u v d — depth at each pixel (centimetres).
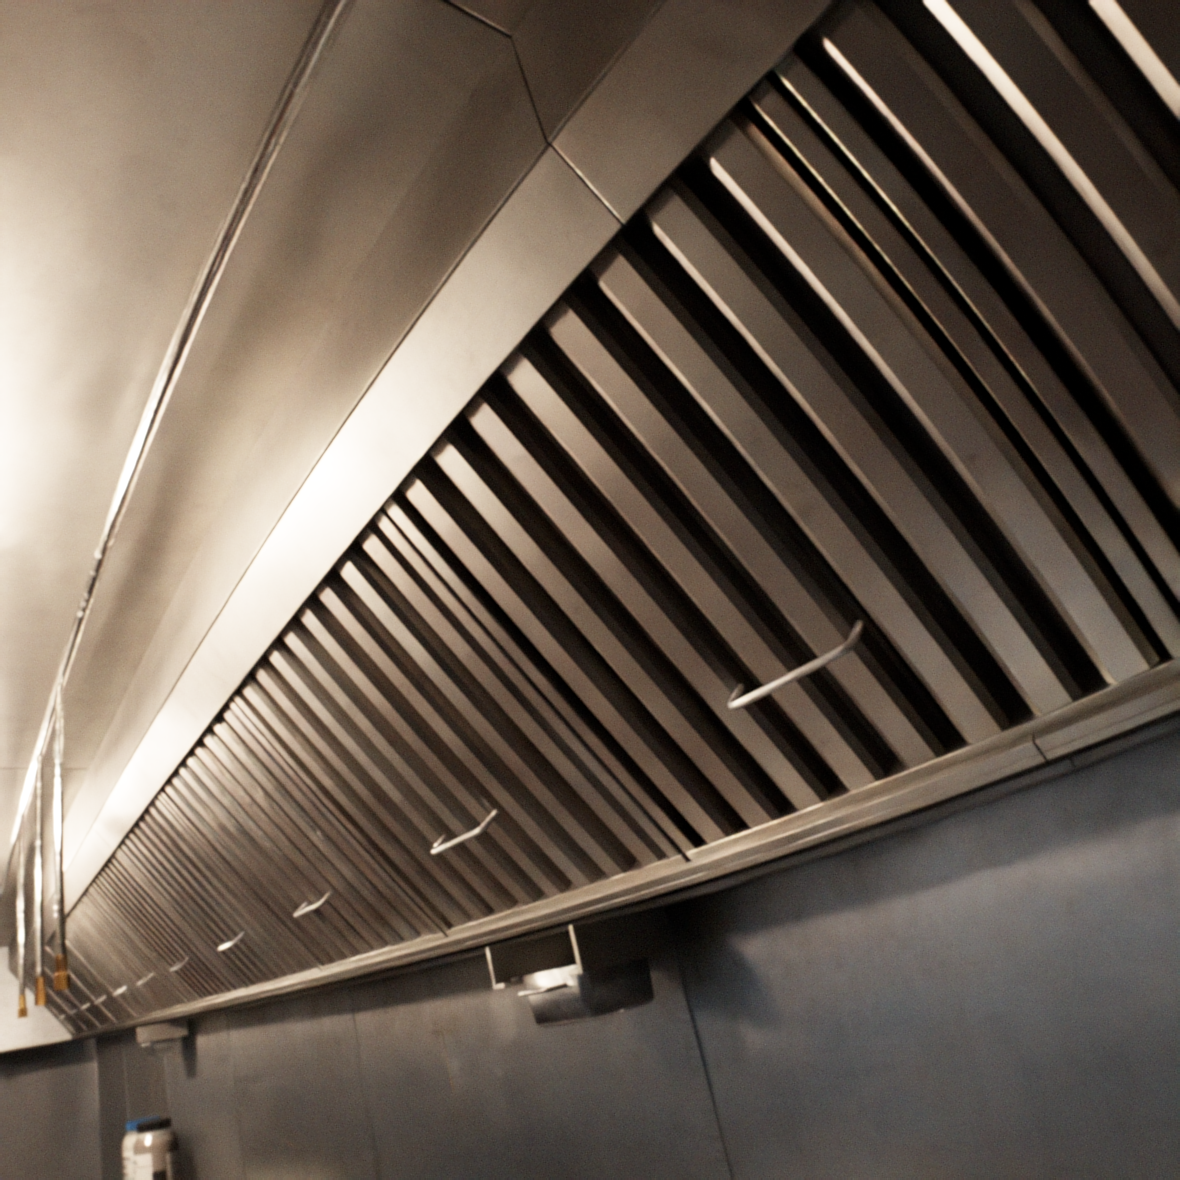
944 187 42.9
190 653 106.7
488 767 88.2
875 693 60.7
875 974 76.2
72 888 215.7
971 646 59.4
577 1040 108.4
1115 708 50.7
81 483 89.9
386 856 110.4
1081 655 55.5
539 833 89.4
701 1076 90.8
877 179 43.9
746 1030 87.2
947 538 52.4
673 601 66.9
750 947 88.3
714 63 43.9
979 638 58.9
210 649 103.3
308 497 79.1
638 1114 98.1
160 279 68.1
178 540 105.6
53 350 71.5
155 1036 247.2
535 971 100.1
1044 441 46.3
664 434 58.9
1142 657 49.4
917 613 56.1
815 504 55.9
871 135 43.7
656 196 50.7
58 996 363.1
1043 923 64.6
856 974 77.8
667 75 45.5
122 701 147.0
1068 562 49.1
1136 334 41.8
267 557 87.2
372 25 53.1
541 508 72.2
